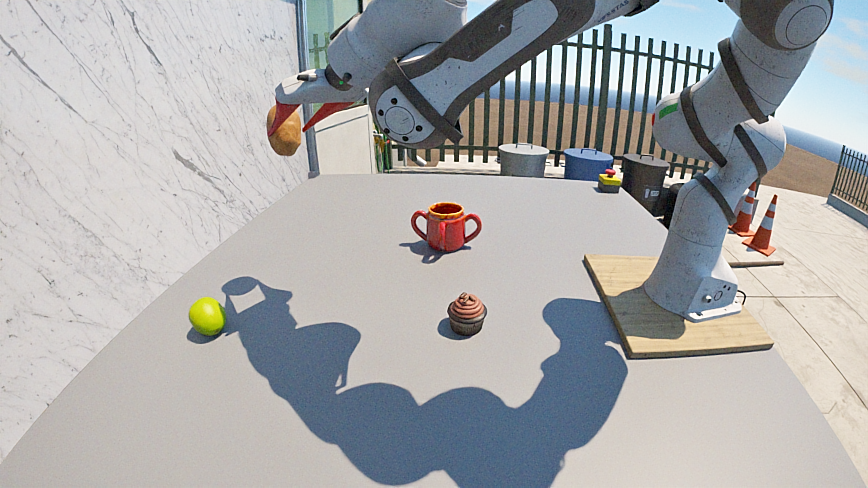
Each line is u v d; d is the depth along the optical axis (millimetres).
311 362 513
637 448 358
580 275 727
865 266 2964
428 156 3162
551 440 387
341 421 419
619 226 957
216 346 531
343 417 425
